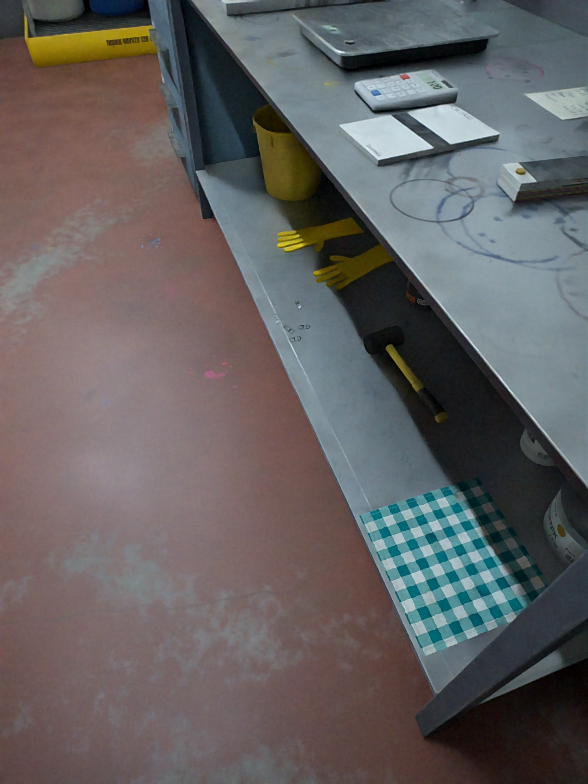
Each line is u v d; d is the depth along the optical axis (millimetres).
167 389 1634
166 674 1109
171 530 1324
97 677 1106
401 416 1280
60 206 2353
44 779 993
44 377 1670
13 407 1590
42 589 1228
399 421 1270
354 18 1032
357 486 1153
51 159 2651
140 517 1348
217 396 1613
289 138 1743
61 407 1589
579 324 494
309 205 1927
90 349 1752
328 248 1747
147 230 2220
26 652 1139
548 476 1167
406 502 1126
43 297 1933
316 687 1091
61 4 3562
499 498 1132
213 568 1259
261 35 1074
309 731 1040
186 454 1474
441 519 1099
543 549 1056
